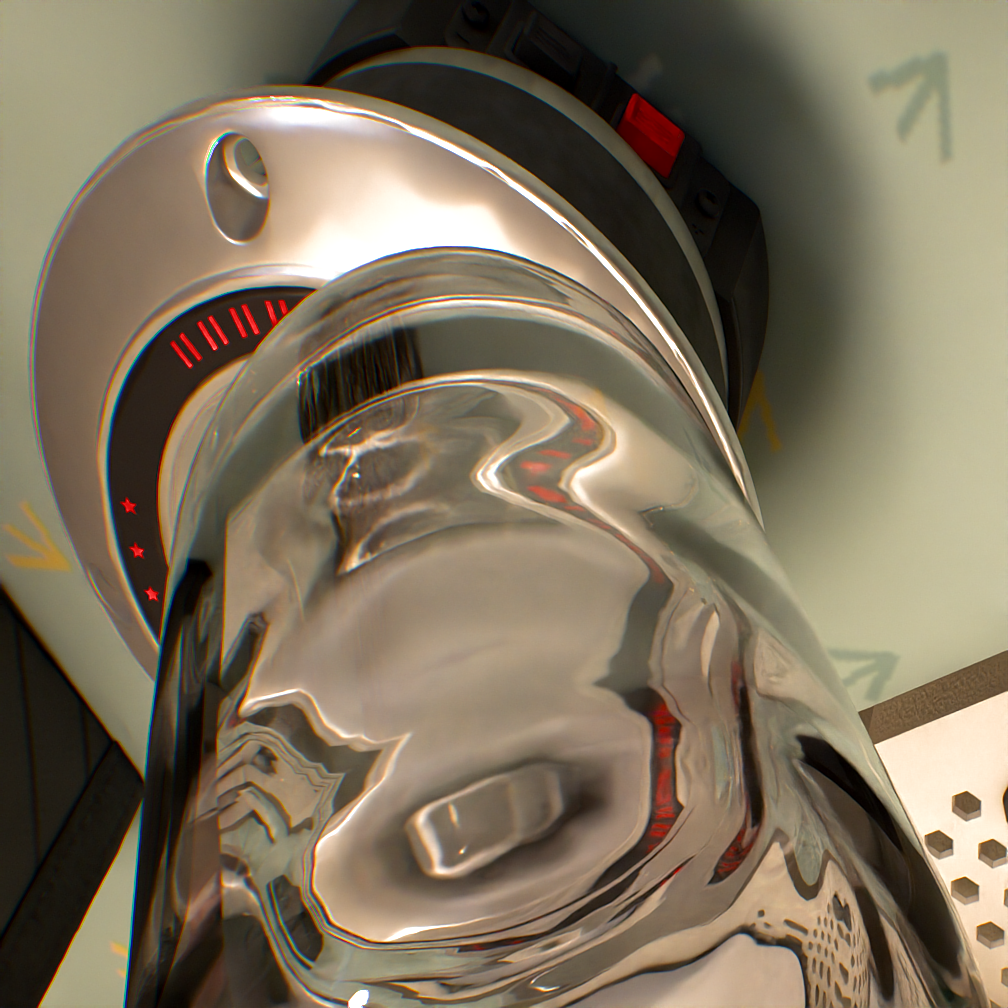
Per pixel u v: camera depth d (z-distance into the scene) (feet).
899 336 0.922
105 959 1.335
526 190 0.686
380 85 0.781
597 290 0.698
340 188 0.686
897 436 0.955
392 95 0.774
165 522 0.776
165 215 0.707
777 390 0.953
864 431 0.957
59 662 1.171
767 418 0.964
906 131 0.860
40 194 0.975
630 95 0.857
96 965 1.341
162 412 0.744
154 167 0.705
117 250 0.721
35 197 0.977
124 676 1.167
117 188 0.715
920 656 1.037
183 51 0.911
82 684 1.178
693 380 0.717
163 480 0.763
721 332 0.853
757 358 0.916
